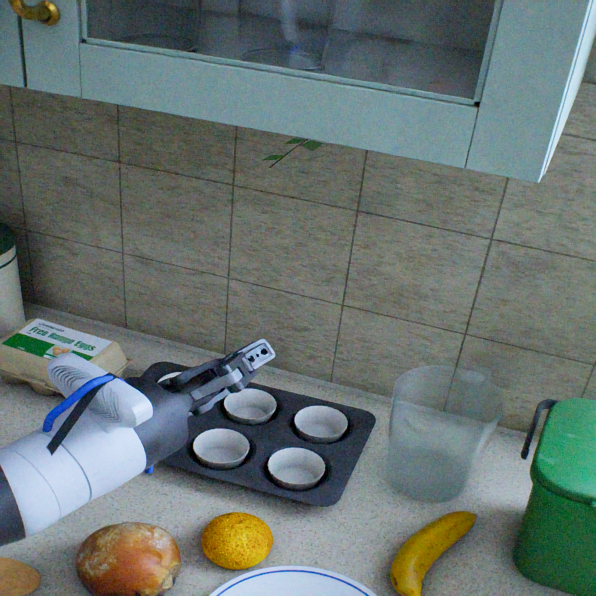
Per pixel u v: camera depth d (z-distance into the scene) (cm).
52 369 60.1
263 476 95.5
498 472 102.3
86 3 61.4
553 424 84.4
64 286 121.9
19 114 106.7
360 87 57.7
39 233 117.5
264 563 87.6
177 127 99.8
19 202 115.5
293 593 83.5
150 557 81.0
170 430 62.9
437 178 92.1
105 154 105.7
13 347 106.6
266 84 59.7
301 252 104.0
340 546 90.4
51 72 65.3
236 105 61.5
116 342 109.8
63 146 107.2
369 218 98.0
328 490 94.2
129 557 80.2
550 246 92.1
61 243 117.2
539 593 86.4
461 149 57.5
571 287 94.0
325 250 102.6
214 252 108.7
